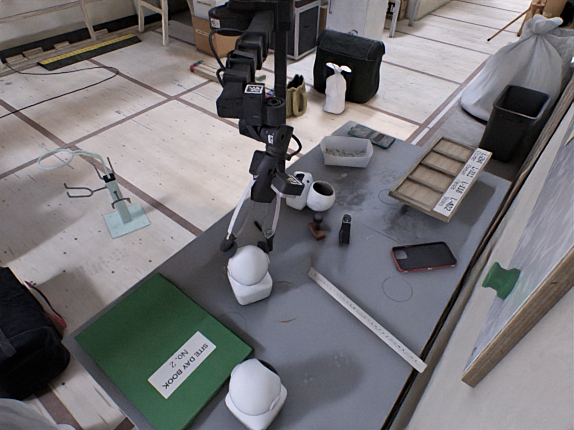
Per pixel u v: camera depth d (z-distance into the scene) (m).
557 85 2.559
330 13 3.640
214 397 0.680
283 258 0.920
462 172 1.076
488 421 0.229
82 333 0.745
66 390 1.382
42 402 1.350
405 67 3.590
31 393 1.343
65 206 2.095
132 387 0.672
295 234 0.979
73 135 2.618
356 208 1.056
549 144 1.119
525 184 1.208
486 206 1.074
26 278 1.738
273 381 0.590
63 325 1.487
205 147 2.544
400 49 3.929
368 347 0.757
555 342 0.191
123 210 1.944
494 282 0.317
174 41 3.962
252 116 0.660
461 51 3.923
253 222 1.008
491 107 2.761
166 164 2.396
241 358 0.715
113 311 0.782
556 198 0.339
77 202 2.121
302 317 0.803
